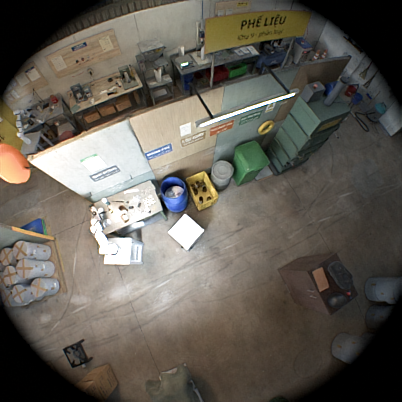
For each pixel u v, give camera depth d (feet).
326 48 17.237
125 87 12.869
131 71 12.397
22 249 9.482
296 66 7.429
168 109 6.806
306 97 8.633
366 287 11.160
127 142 7.388
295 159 11.804
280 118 10.877
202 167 12.279
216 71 16.262
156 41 11.593
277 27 5.405
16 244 9.554
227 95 7.421
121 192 10.462
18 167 5.749
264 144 13.265
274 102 9.149
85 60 11.343
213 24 4.679
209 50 5.392
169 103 6.634
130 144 7.565
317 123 8.684
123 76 12.875
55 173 6.991
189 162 10.963
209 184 12.584
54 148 6.050
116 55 12.034
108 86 13.013
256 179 13.489
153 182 11.228
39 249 10.473
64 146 6.112
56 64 10.572
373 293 10.455
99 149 7.029
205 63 13.629
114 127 6.441
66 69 11.221
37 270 9.679
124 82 13.008
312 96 8.402
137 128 6.971
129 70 12.858
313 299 8.646
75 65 11.300
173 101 6.665
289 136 10.917
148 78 13.606
